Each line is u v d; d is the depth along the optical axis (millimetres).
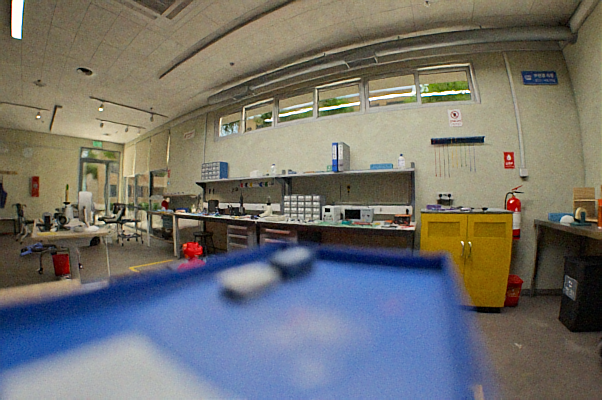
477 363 125
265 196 3281
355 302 344
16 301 152
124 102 3456
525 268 1701
